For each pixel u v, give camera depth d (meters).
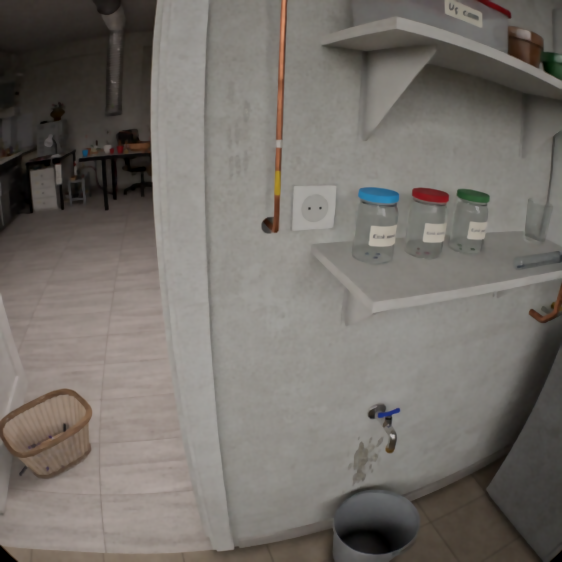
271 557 1.090
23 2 2.369
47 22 3.310
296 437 0.958
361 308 0.775
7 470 1.170
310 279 0.789
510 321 1.059
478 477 1.379
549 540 0.834
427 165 0.769
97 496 1.241
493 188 0.847
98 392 1.838
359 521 1.171
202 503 0.969
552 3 0.693
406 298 0.565
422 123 0.730
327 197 0.722
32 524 0.999
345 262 0.678
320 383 0.905
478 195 0.701
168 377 2.012
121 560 0.975
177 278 0.692
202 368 0.779
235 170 0.663
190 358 0.762
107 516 1.158
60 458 1.289
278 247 0.742
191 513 1.253
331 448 1.018
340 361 0.897
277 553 1.108
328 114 0.671
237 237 0.710
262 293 0.769
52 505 1.123
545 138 0.745
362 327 0.877
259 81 0.615
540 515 0.903
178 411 0.894
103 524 1.115
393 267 0.665
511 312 1.044
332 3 0.588
